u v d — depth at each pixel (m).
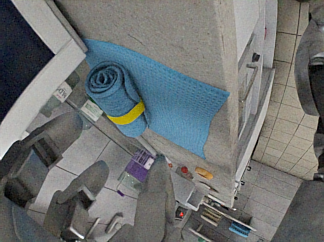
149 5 0.123
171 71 0.177
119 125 0.286
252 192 2.146
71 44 0.192
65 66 0.195
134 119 0.278
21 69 0.309
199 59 0.144
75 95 0.526
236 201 2.164
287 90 1.099
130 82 0.224
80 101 0.546
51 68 0.183
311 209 0.215
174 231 0.064
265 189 2.097
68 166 0.596
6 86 0.296
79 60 0.207
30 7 0.139
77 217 0.116
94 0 0.148
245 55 0.443
